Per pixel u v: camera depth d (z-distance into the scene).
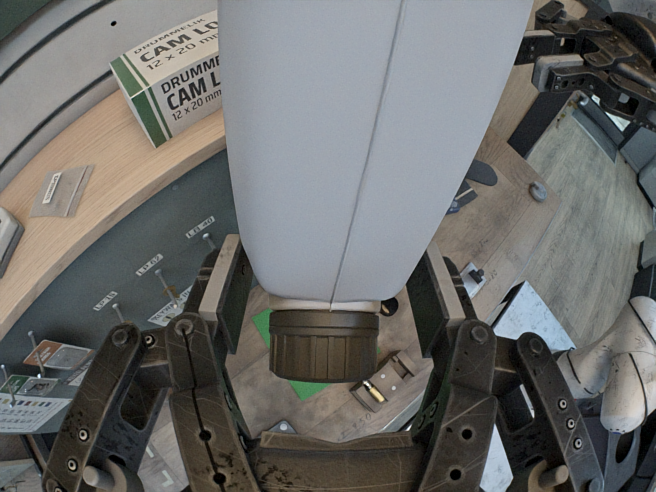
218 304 0.077
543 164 2.052
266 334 0.595
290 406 0.541
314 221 0.062
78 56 0.200
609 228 1.860
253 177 0.055
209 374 0.059
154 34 0.257
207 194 0.308
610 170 2.226
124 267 0.287
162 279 0.338
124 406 0.065
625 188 2.154
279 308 0.100
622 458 0.527
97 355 0.057
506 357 0.069
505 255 0.702
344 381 0.089
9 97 0.153
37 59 0.155
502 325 0.624
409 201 0.058
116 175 0.223
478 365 0.062
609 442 0.526
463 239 0.713
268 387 0.555
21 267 0.179
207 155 0.249
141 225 0.265
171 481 0.440
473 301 0.648
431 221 0.064
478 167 0.814
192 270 0.404
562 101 0.632
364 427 0.530
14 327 0.183
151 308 0.394
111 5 0.180
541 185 0.788
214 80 0.225
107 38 0.213
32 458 0.322
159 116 0.212
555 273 1.637
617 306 1.549
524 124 0.820
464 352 0.066
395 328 0.617
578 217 1.859
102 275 0.266
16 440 0.341
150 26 0.243
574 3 0.366
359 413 0.542
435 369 0.081
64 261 0.196
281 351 0.094
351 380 0.090
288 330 0.094
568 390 0.053
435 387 0.078
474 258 0.693
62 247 0.192
